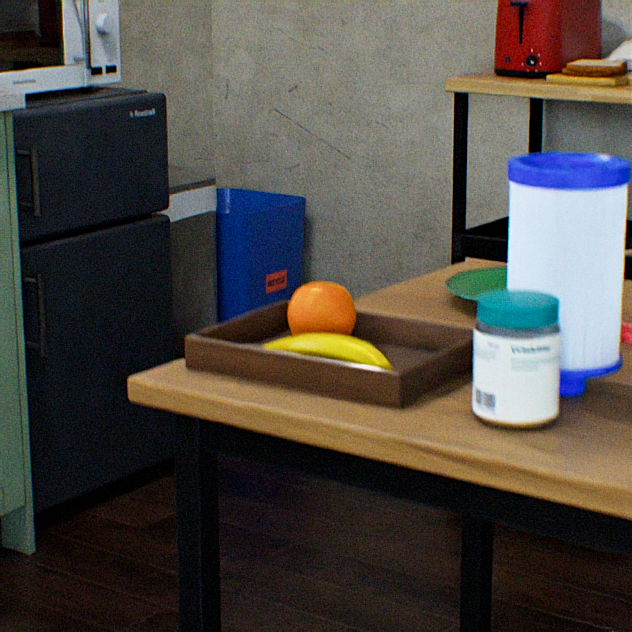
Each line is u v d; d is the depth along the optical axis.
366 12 3.940
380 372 1.490
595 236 1.455
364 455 1.433
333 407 1.490
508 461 1.343
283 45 4.114
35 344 3.053
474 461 1.361
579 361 1.483
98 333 3.230
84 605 2.838
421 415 1.465
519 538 3.137
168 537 3.149
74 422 3.209
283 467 1.546
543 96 3.227
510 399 1.411
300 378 1.543
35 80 3.145
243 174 4.285
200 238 3.774
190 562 1.640
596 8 3.417
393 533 3.165
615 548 1.341
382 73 3.949
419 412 1.474
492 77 3.367
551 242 1.457
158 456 3.447
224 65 4.246
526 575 2.961
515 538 3.137
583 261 1.459
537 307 1.397
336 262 4.158
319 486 3.429
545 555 3.053
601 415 1.463
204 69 4.242
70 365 3.175
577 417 1.457
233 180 4.310
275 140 4.195
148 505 3.321
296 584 2.924
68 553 3.071
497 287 1.949
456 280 1.925
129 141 3.224
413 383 1.504
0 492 2.975
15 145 2.965
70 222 3.116
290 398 1.518
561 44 3.311
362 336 1.712
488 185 3.834
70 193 3.104
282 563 3.020
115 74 3.334
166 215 3.362
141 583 2.931
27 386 3.083
